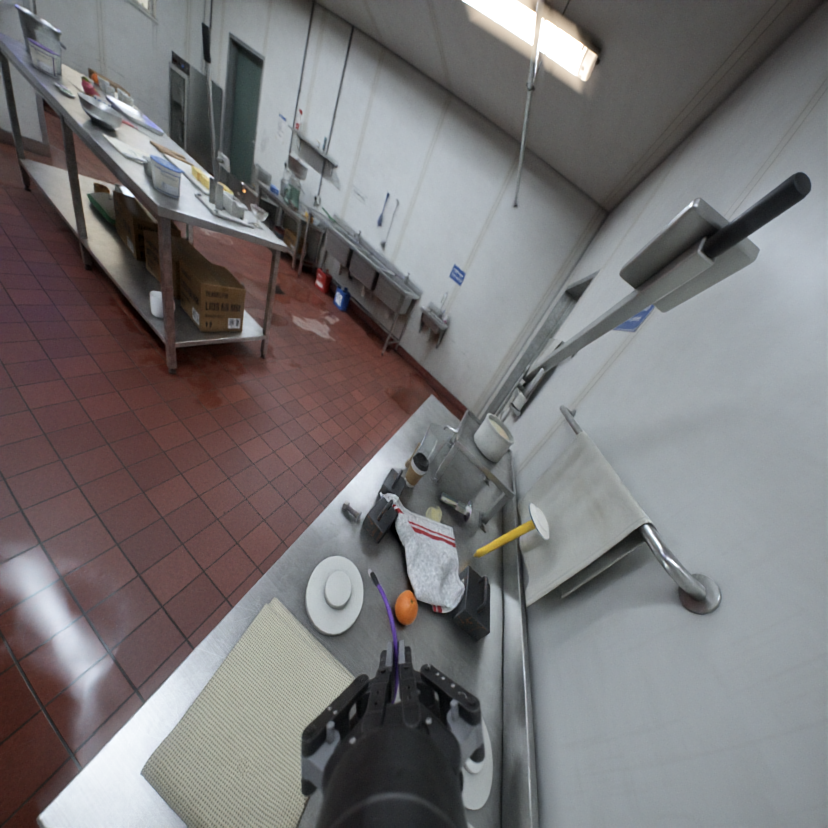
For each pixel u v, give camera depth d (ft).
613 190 7.641
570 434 3.162
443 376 13.196
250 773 0.932
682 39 3.671
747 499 1.138
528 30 5.047
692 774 0.841
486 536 2.949
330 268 14.045
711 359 1.746
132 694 2.248
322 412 6.810
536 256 9.994
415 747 0.322
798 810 0.592
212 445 4.414
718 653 0.960
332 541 1.826
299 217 11.728
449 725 0.465
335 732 0.471
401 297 10.974
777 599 0.877
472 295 11.435
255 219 5.637
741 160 2.585
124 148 3.956
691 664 1.022
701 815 0.764
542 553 2.087
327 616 1.452
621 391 2.615
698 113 4.330
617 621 1.428
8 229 4.604
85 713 2.010
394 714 0.475
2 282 3.898
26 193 5.522
